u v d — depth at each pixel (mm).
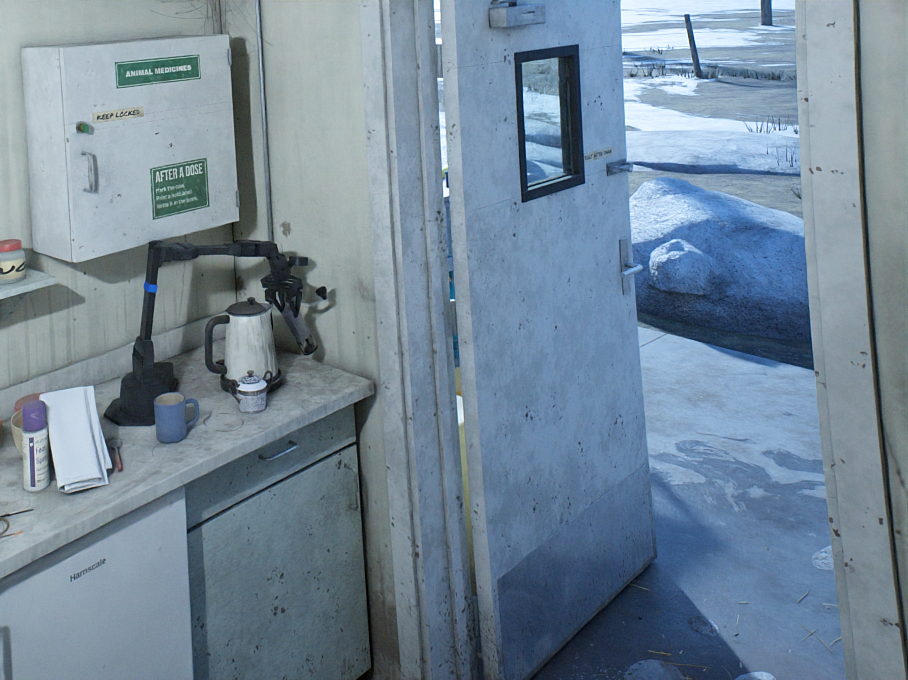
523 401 2958
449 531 2780
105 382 2879
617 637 3127
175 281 3074
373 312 2777
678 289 5778
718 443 4327
